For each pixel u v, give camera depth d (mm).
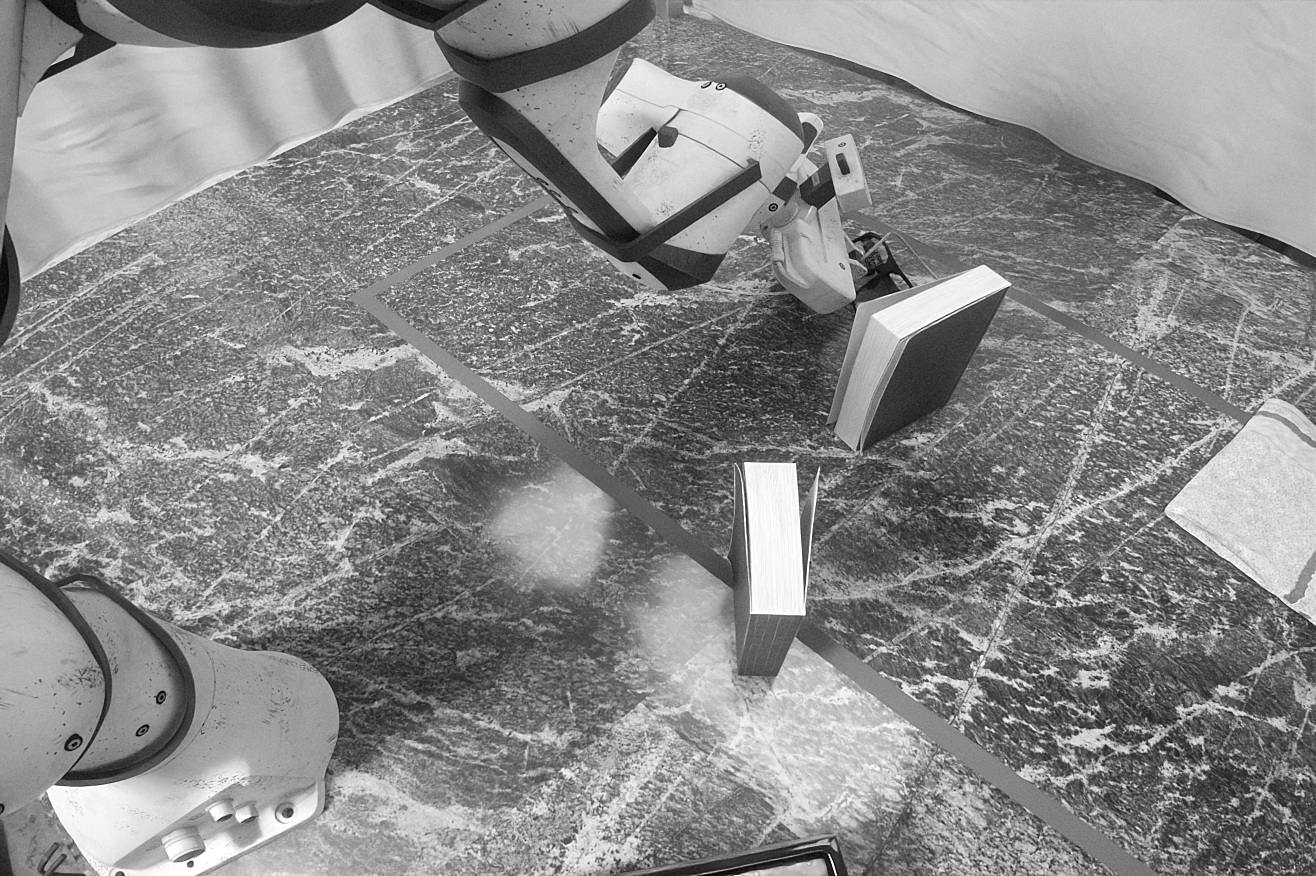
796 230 658
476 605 591
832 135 966
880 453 670
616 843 488
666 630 577
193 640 425
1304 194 780
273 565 614
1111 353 736
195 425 703
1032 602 584
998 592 590
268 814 489
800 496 645
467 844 488
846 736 527
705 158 506
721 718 537
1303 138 729
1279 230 832
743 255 828
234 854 472
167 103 844
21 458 684
